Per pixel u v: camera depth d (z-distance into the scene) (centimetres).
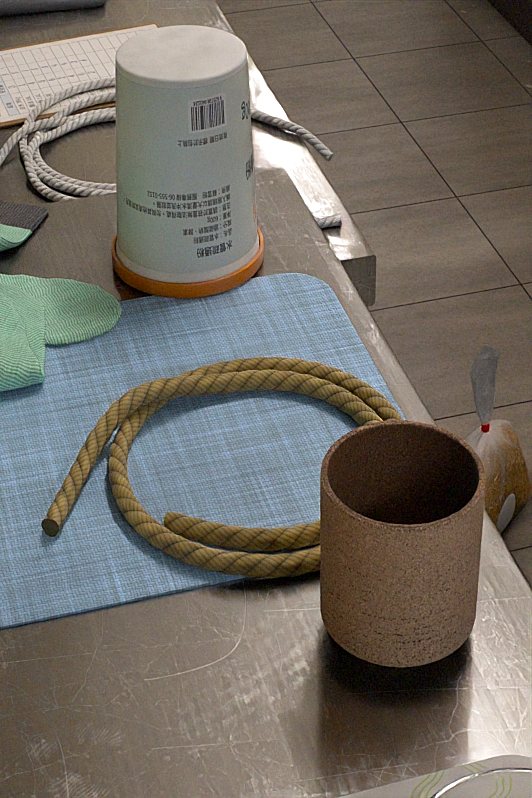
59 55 168.8
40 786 77.5
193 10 178.2
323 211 143.8
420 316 282.6
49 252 115.3
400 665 81.6
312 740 79.6
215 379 100.8
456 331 278.9
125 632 85.6
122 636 85.4
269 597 87.6
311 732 80.0
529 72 357.6
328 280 112.0
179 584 88.2
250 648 84.6
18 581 88.5
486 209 310.9
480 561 89.6
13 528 91.9
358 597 80.6
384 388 101.9
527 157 327.0
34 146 150.7
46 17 177.4
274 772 78.1
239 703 81.6
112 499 93.8
